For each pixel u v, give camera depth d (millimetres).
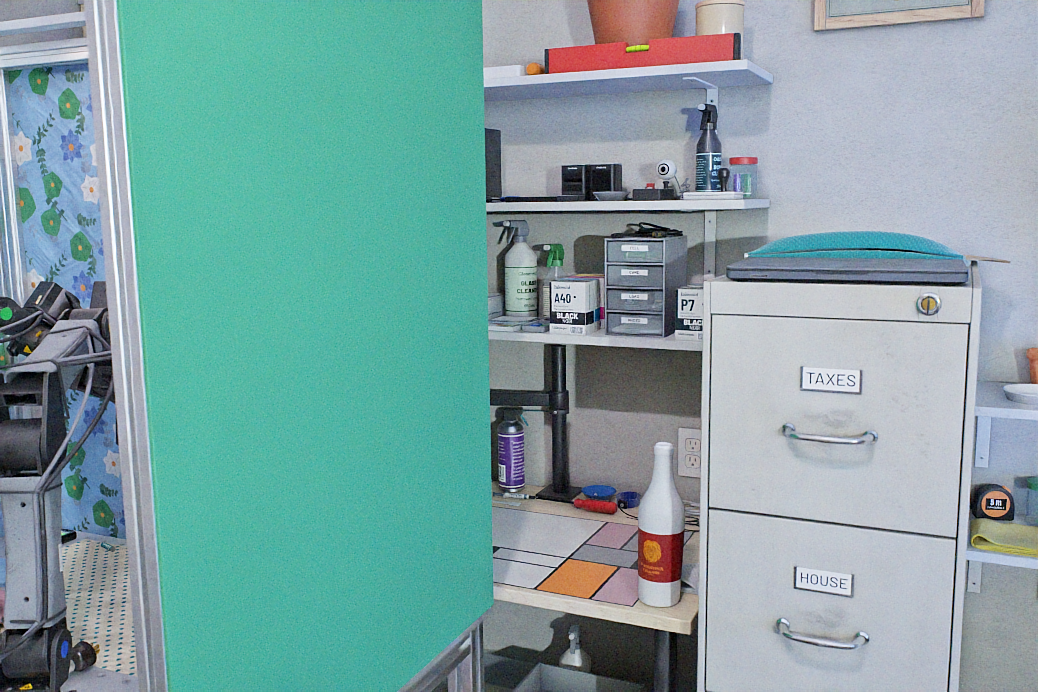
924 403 1322
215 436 979
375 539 1271
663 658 1667
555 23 2190
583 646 2392
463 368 1482
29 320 1634
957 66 1856
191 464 949
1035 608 1936
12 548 1194
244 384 1016
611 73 1884
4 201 1923
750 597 1469
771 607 1457
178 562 939
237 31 979
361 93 1190
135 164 865
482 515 1571
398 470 1317
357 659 1245
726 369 1434
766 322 1399
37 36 2430
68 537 1958
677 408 2198
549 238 2273
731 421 1442
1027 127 1821
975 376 1290
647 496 1640
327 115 1127
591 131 2190
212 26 946
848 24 1908
